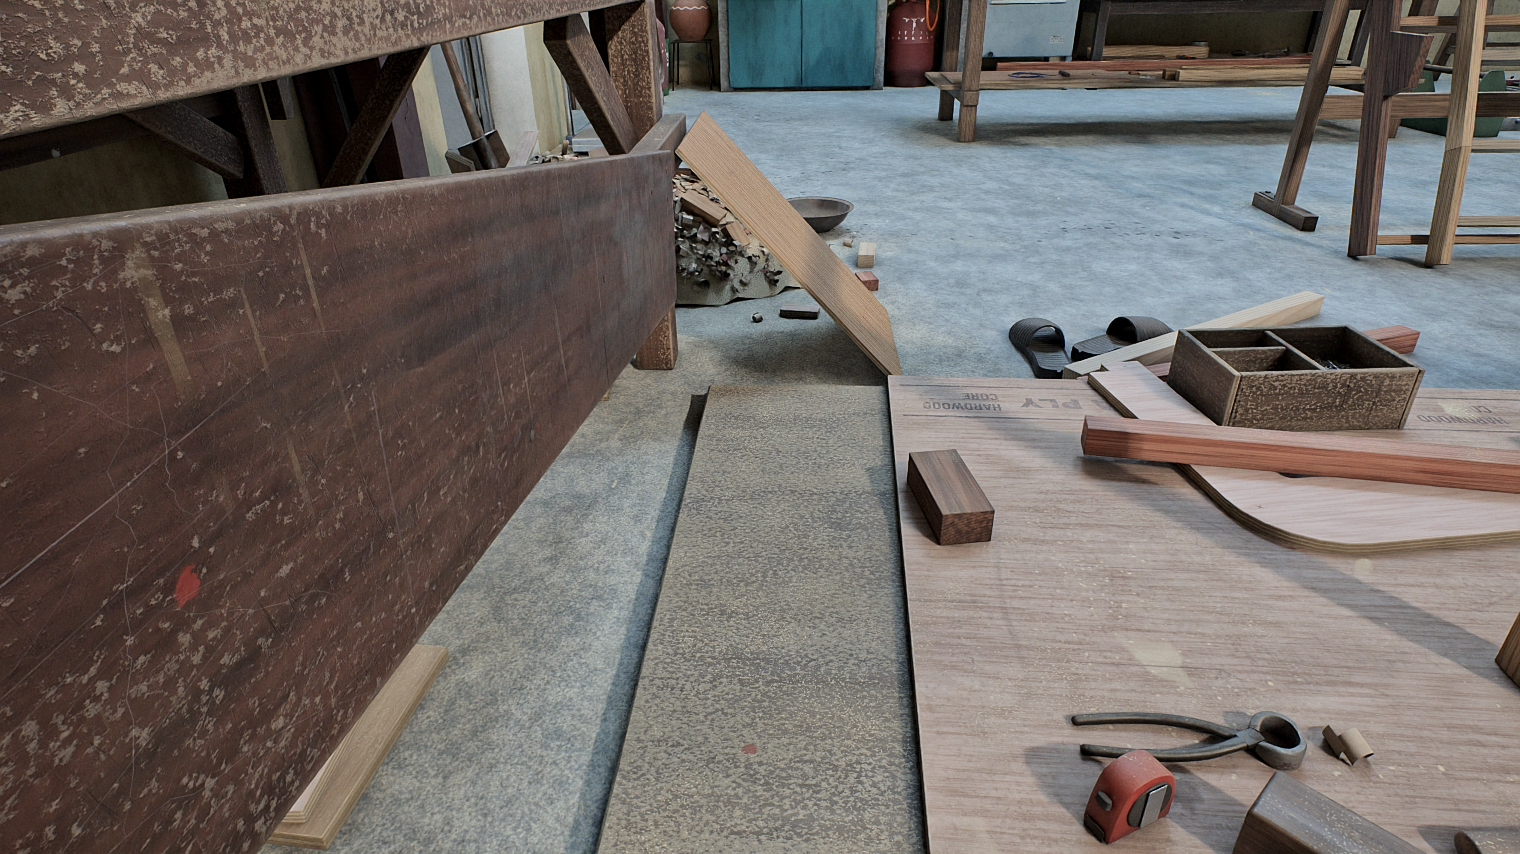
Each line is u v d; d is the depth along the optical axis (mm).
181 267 269
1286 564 1069
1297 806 690
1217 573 1056
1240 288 2150
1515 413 1407
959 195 3057
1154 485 1235
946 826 754
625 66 1502
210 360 283
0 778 209
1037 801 775
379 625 397
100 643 239
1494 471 1159
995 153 3711
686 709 902
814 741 862
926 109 4854
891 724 879
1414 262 2306
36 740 219
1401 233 2546
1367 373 1319
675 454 1469
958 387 1531
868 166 3521
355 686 376
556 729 942
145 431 255
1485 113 2544
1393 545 1081
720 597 1061
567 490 1373
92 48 317
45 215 1304
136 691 252
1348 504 1152
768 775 826
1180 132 4075
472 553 510
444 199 467
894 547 1145
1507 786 780
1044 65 4282
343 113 1909
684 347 1881
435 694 991
